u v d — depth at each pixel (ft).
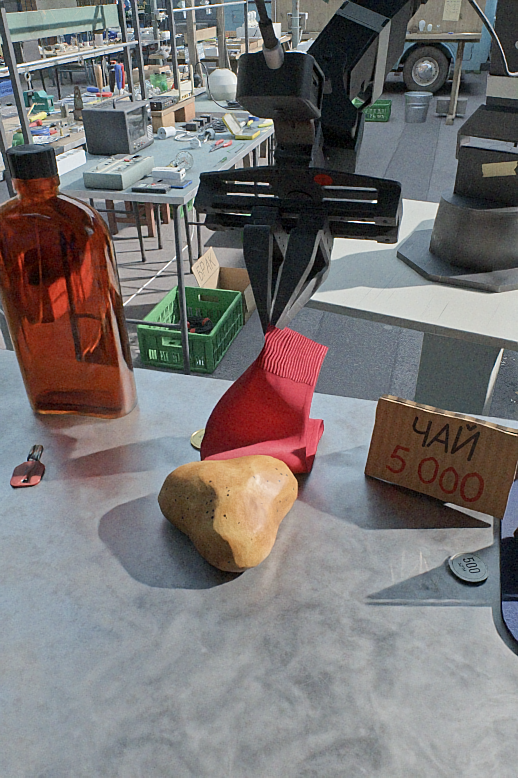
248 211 1.483
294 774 0.934
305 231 1.381
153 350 7.794
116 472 1.517
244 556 1.208
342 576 1.240
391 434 1.440
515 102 2.296
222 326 7.897
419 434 1.405
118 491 1.460
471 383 2.854
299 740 0.975
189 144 7.667
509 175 2.424
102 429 1.664
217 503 1.247
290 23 16.915
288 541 1.320
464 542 1.308
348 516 1.378
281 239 1.508
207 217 1.592
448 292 2.427
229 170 1.473
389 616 1.161
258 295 1.418
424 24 19.238
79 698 1.039
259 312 1.419
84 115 7.048
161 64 22.010
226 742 0.975
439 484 1.397
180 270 6.562
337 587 1.218
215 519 1.230
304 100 1.196
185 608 1.184
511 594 1.184
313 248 1.373
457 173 2.567
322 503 1.413
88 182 6.069
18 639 1.135
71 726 1.000
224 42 12.577
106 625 1.156
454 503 1.386
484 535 1.323
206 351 7.554
